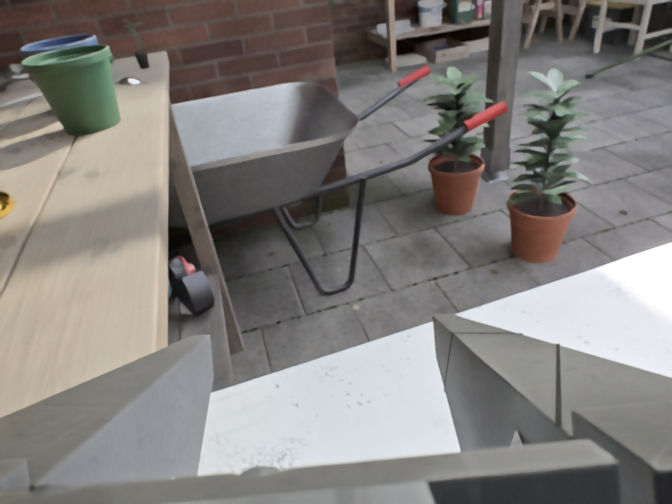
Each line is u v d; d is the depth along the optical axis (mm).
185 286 1080
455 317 121
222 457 177
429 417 182
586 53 3779
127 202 431
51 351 277
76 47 623
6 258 371
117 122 627
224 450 179
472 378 91
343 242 1891
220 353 1034
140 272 336
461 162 1987
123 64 954
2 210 430
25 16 1445
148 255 353
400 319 1499
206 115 1699
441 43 4290
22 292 330
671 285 228
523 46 4105
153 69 886
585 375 71
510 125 2050
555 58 3749
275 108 1749
